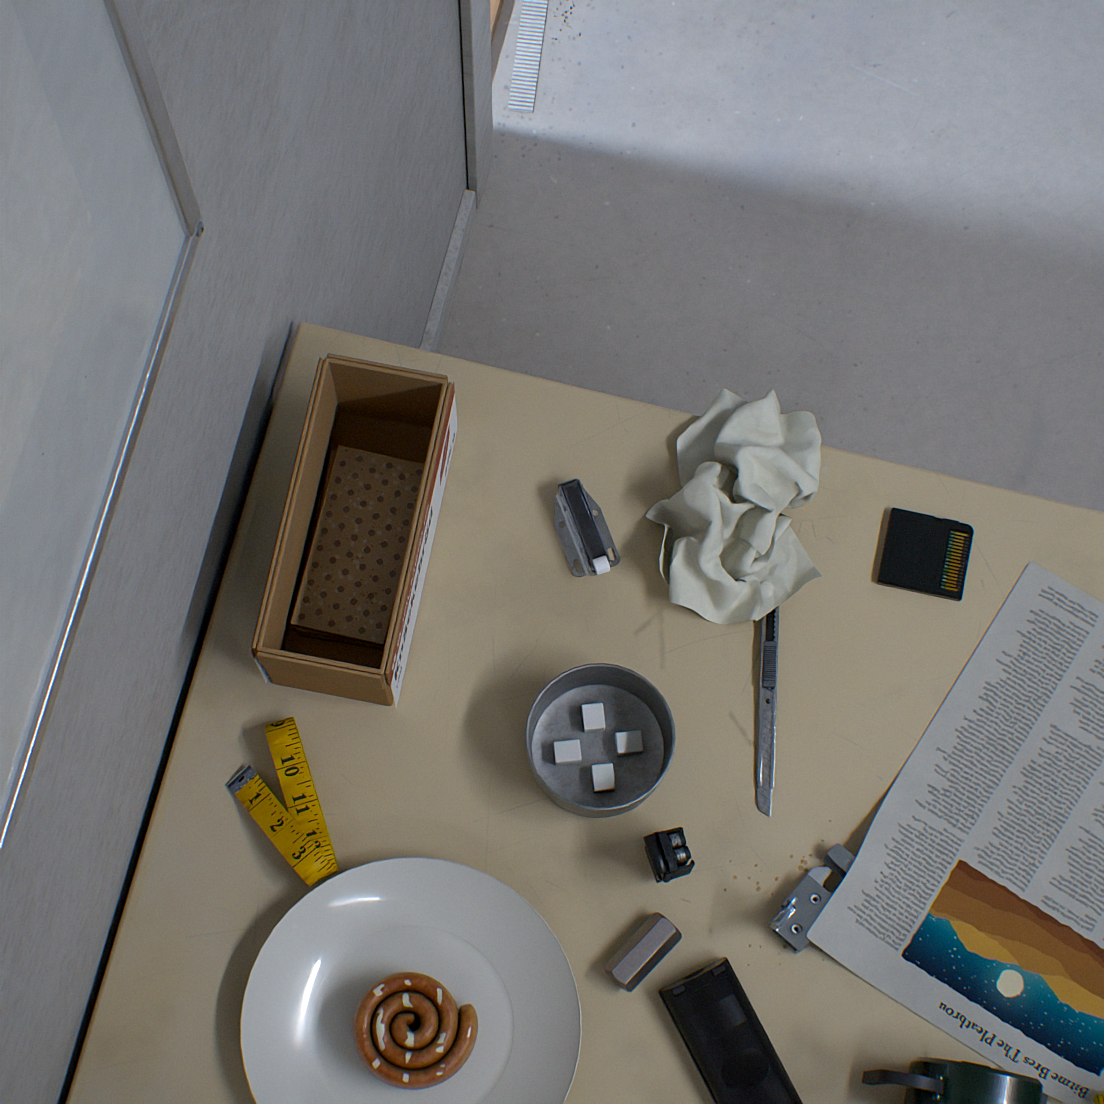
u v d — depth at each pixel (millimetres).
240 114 1282
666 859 1422
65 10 894
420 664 1512
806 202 2400
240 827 1483
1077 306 2372
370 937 1461
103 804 1367
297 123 1441
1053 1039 1452
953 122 2425
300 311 1607
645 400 2342
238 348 1431
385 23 1661
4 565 997
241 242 1365
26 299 930
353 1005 1450
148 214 1091
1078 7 2461
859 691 1510
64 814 1274
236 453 1505
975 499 1545
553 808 1488
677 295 2372
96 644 1251
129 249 1073
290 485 1439
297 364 1565
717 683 1511
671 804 1490
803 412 1563
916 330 2364
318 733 1500
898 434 2335
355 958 1458
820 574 1511
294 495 1437
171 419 1297
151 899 1471
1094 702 1509
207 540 1481
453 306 2366
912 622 1522
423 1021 1417
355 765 1495
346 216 1696
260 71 1305
